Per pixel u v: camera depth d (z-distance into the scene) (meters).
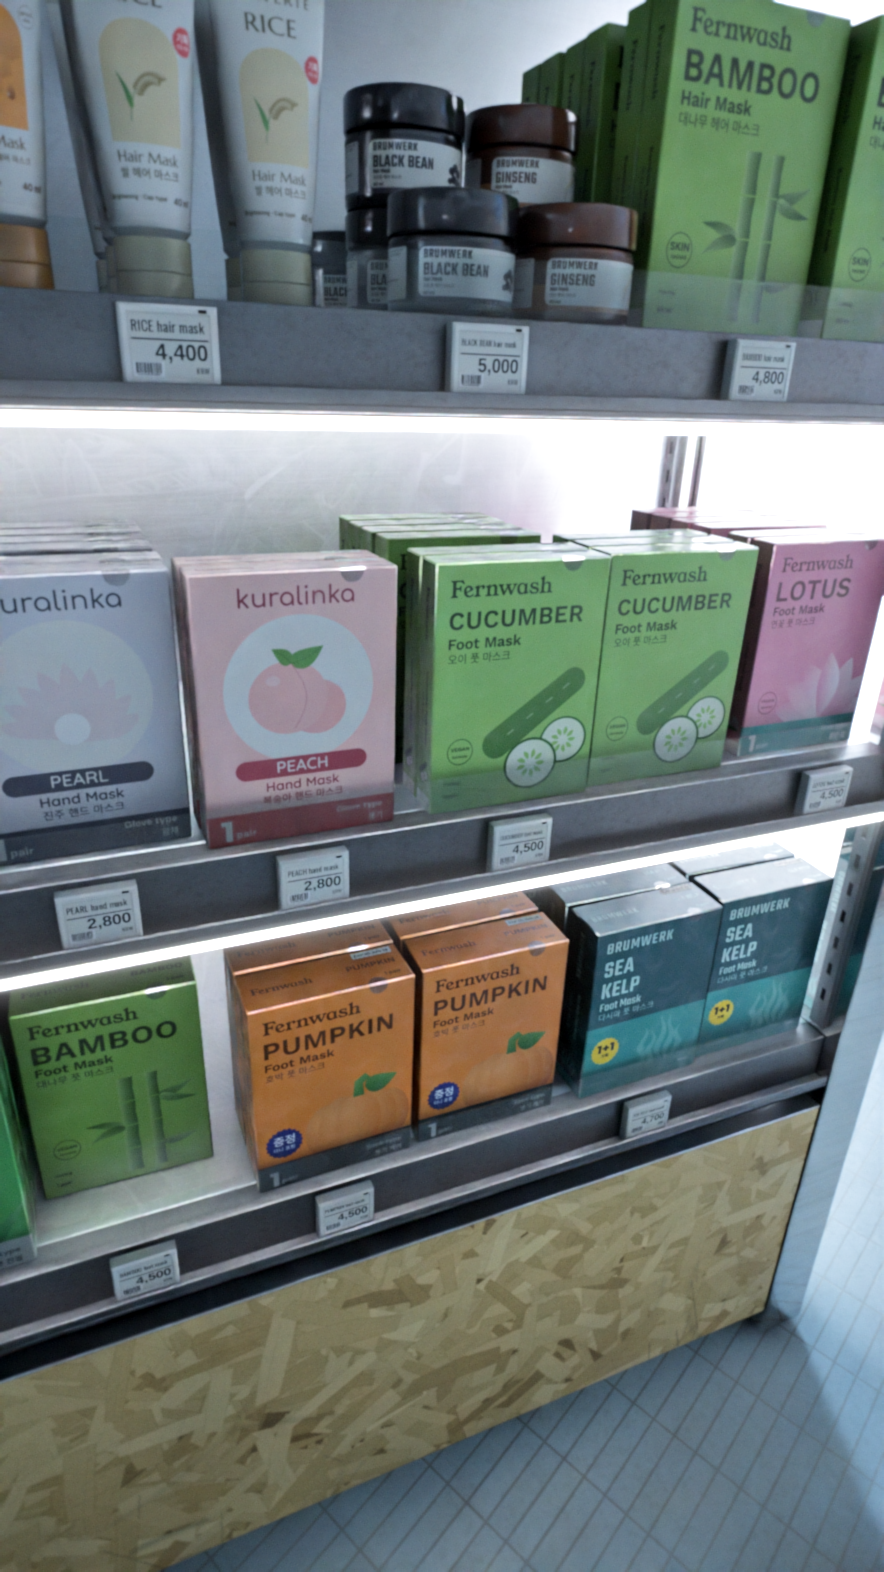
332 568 0.533
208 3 0.462
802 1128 0.926
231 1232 0.696
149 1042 0.672
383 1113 0.726
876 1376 1.035
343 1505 0.900
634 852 0.679
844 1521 0.901
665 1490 0.921
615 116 0.583
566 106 0.614
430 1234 0.766
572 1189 0.815
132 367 0.431
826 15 0.535
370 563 0.550
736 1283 1.001
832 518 0.838
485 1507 0.902
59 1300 0.656
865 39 0.544
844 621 0.734
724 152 0.544
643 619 0.640
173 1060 0.687
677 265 0.561
